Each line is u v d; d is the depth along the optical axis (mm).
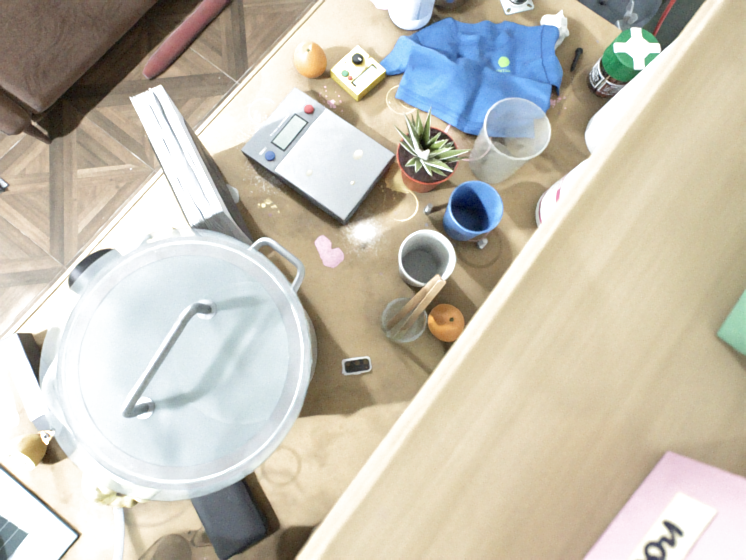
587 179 134
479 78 604
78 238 1439
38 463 503
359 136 581
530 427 120
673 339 125
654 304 126
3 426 528
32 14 1150
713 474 102
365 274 572
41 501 514
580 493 117
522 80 609
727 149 136
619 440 120
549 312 125
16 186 1463
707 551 91
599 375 122
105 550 507
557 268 127
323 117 585
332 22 635
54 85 1322
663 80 139
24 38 1171
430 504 115
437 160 490
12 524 506
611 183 133
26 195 1459
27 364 510
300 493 524
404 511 115
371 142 580
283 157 577
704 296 127
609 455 119
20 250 1427
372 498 115
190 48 1571
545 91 602
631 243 129
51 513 509
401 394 547
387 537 114
